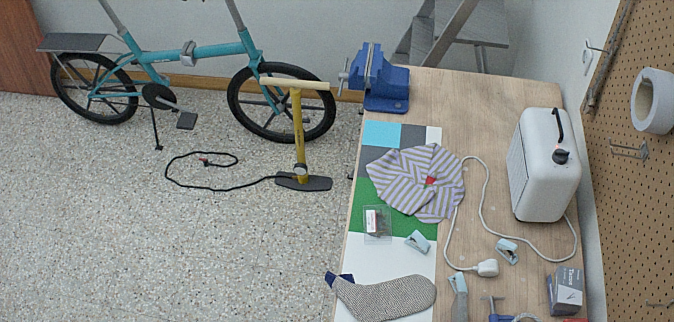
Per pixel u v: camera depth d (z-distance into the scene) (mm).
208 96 2905
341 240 2372
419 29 2256
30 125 2790
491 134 1573
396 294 1260
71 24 2696
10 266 2245
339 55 2657
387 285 1275
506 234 1368
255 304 2185
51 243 2334
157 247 2340
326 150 2677
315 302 2193
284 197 2508
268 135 2670
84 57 2405
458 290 1246
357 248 1345
